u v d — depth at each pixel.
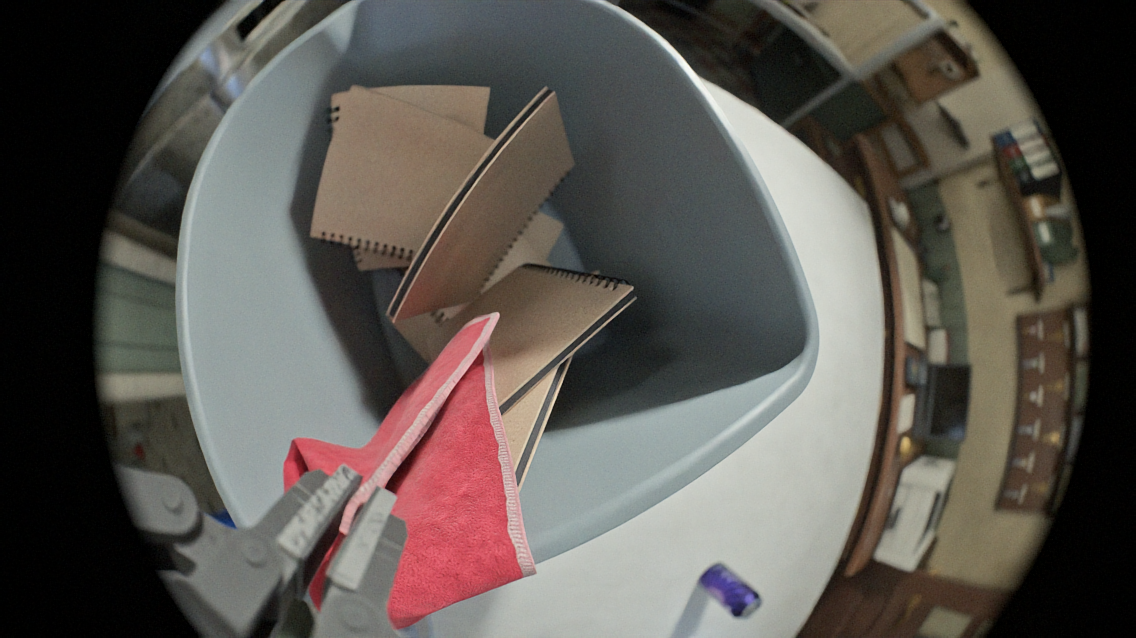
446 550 0.074
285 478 0.080
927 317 0.686
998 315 0.396
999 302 0.389
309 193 0.151
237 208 0.078
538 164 0.199
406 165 0.174
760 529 0.421
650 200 0.197
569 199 0.313
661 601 0.356
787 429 0.449
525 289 0.242
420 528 0.081
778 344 0.138
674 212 0.181
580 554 0.332
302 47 0.060
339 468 0.053
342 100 0.120
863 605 0.468
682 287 0.205
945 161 0.550
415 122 0.152
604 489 0.097
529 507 0.099
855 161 0.756
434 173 0.191
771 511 0.430
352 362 0.200
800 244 0.503
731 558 0.399
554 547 0.080
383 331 0.286
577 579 0.326
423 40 0.130
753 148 0.497
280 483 0.077
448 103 0.162
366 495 0.055
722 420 0.111
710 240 0.163
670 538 0.369
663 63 0.123
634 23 0.115
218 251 0.066
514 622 0.291
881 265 0.690
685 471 0.095
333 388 0.161
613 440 0.131
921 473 0.480
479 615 0.279
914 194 0.816
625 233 0.245
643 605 0.347
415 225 0.216
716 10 1.669
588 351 0.355
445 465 0.115
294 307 0.138
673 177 0.167
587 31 0.134
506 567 0.072
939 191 0.656
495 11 0.122
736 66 1.653
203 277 0.054
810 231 0.521
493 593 0.291
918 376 0.567
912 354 0.614
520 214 0.243
